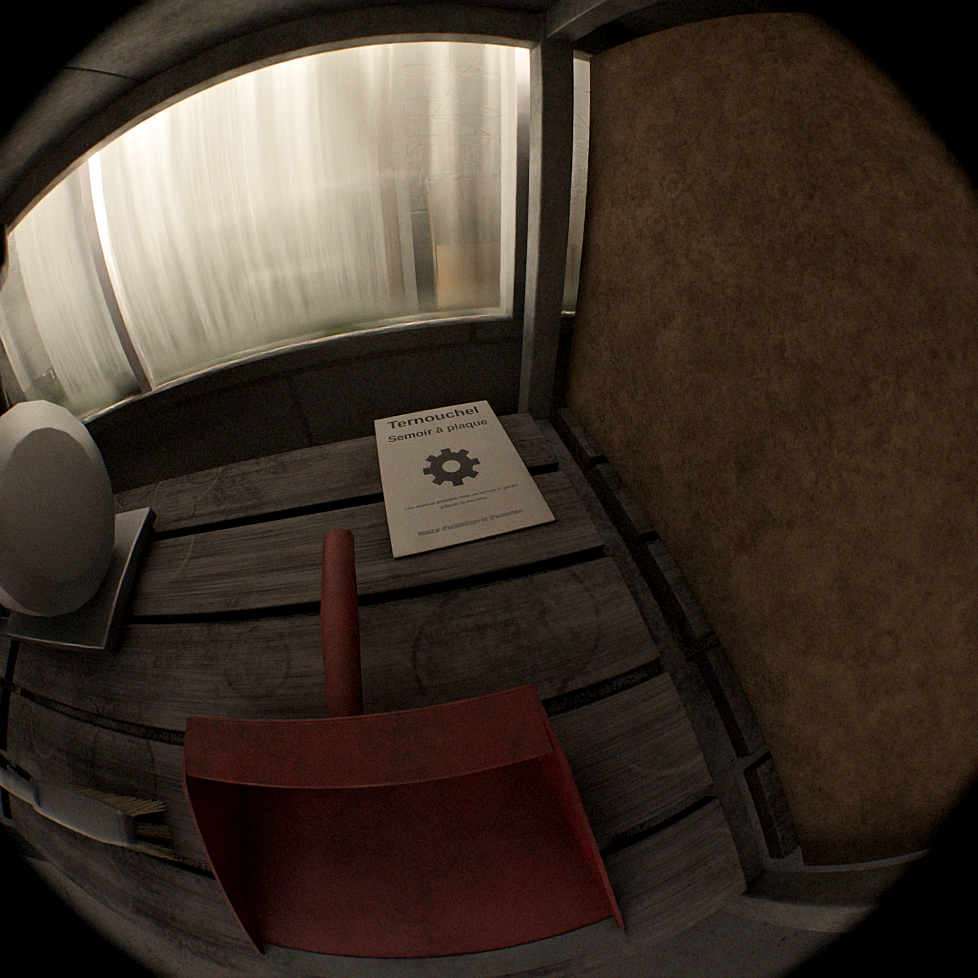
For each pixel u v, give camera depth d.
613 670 0.223
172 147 0.675
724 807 0.143
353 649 0.181
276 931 0.067
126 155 0.556
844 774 0.078
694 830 0.126
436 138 5.817
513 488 0.349
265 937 0.059
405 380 0.482
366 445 0.406
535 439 0.408
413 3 0.096
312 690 0.213
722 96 0.085
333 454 0.396
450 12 0.110
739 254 0.147
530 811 0.155
